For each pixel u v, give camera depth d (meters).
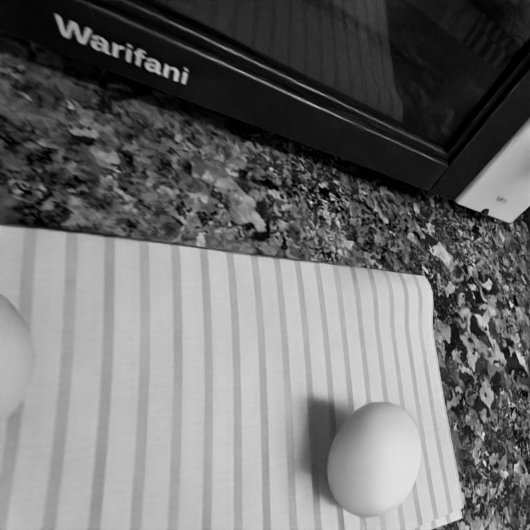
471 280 0.352
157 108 0.217
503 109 0.269
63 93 0.189
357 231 0.283
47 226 0.169
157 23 0.179
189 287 0.195
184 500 0.167
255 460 0.190
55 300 0.161
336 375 0.232
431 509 0.244
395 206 0.318
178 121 0.222
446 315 0.315
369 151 0.267
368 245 0.285
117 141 0.198
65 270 0.166
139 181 0.199
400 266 0.299
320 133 0.245
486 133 0.283
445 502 0.253
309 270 0.244
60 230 0.170
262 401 0.200
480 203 0.352
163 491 0.163
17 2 0.157
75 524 0.144
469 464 0.280
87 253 0.173
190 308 0.193
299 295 0.233
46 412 0.149
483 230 0.391
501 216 0.378
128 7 0.171
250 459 0.188
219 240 0.215
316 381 0.223
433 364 0.285
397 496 0.181
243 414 0.193
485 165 0.310
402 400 0.257
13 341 0.122
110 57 0.181
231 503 0.178
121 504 0.154
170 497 0.164
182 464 0.171
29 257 0.160
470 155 0.296
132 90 0.211
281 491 0.193
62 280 0.164
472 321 0.334
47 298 0.159
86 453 0.152
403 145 0.272
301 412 0.212
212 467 0.177
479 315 0.343
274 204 0.245
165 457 0.168
